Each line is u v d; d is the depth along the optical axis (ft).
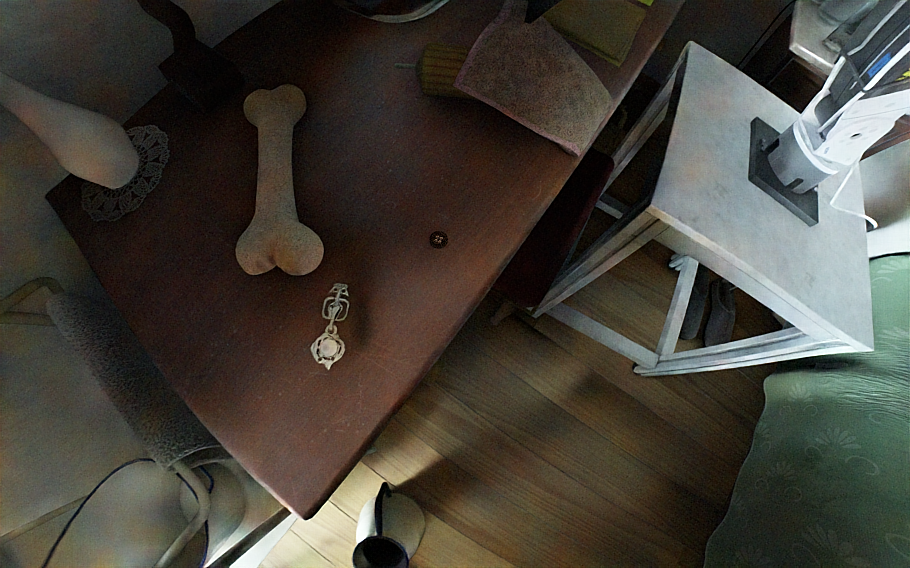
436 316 0.857
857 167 1.568
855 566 1.398
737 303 3.576
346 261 0.892
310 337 0.816
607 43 1.257
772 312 3.562
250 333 0.806
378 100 1.092
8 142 0.820
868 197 2.469
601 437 3.003
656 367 2.816
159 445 0.723
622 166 2.849
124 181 0.904
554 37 0.947
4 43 0.734
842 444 1.652
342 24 1.232
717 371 3.275
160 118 1.031
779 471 1.891
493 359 3.232
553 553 2.585
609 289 3.542
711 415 3.100
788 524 1.641
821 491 1.613
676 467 2.901
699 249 1.359
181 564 1.600
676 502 2.767
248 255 0.766
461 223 0.952
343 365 0.799
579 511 2.741
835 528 1.490
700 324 3.460
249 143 1.006
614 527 2.682
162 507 1.803
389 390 0.786
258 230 0.779
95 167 0.776
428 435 2.938
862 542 1.413
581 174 2.320
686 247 1.398
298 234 0.781
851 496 1.510
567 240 2.139
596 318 3.421
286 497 0.675
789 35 2.288
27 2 0.726
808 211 1.329
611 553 2.583
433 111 1.087
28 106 0.627
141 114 1.036
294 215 0.845
